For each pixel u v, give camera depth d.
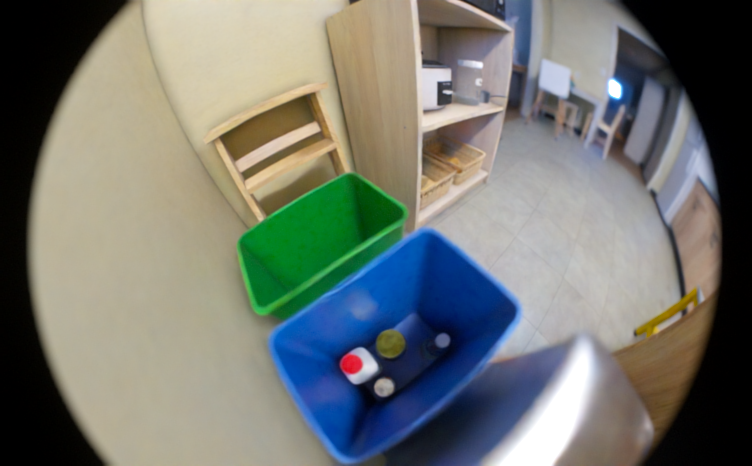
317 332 0.333
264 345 0.310
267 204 0.758
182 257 0.207
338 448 0.162
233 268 0.388
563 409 0.069
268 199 0.747
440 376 0.307
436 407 0.179
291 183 0.773
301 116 0.611
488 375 0.242
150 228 0.149
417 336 0.593
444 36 0.564
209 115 0.397
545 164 1.115
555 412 0.071
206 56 0.255
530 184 0.978
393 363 0.550
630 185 0.920
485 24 0.342
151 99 0.164
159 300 0.123
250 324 0.313
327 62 0.510
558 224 0.773
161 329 0.107
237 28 0.246
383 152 0.654
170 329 0.120
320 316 0.306
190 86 0.288
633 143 1.160
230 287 0.323
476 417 0.151
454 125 0.931
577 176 1.015
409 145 0.527
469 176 0.905
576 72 1.013
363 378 0.407
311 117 0.637
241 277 0.407
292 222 0.467
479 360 0.216
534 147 1.287
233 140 0.510
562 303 0.547
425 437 0.189
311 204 0.471
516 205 0.883
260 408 0.169
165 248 0.171
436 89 0.468
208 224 0.360
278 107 0.536
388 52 0.341
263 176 0.527
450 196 0.853
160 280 0.139
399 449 0.197
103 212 0.064
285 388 0.262
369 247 0.356
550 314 0.538
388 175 0.719
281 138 0.570
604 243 0.642
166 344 0.103
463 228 0.833
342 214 0.554
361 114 0.608
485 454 0.078
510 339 0.528
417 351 0.563
